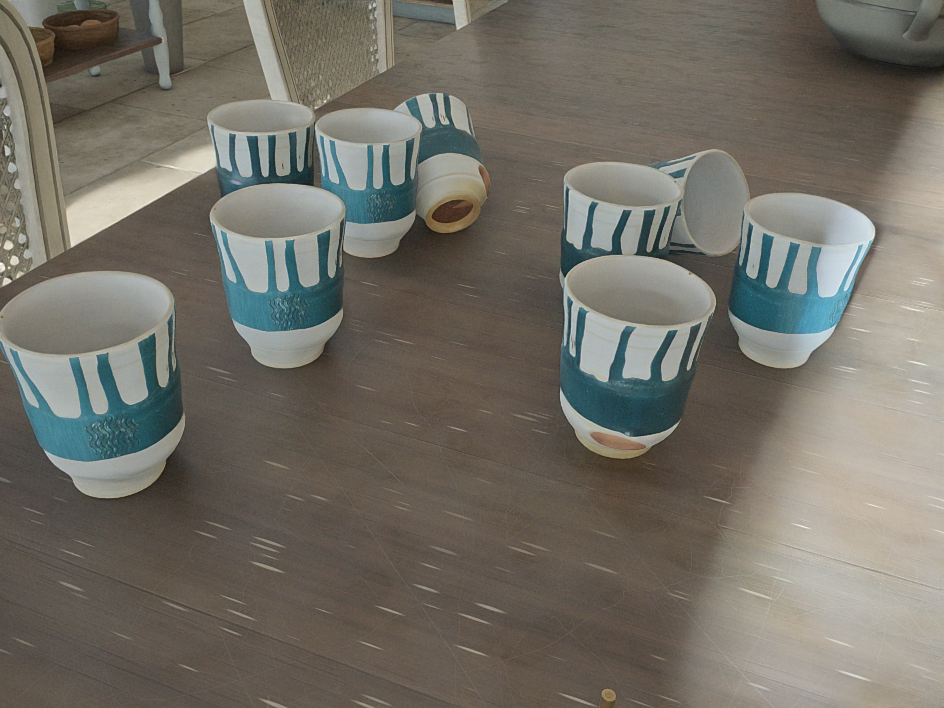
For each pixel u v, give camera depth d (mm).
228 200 542
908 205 841
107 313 462
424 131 719
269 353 553
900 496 489
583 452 507
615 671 383
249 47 3930
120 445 426
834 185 876
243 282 517
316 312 535
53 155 829
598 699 371
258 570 421
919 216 820
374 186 649
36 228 827
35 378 399
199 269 665
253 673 373
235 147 642
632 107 1054
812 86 1170
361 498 466
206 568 420
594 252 582
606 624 404
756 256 554
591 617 407
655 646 395
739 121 1030
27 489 459
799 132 1008
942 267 733
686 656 392
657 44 1317
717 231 697
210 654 380
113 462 432
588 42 1305
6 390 528
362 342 592
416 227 745
